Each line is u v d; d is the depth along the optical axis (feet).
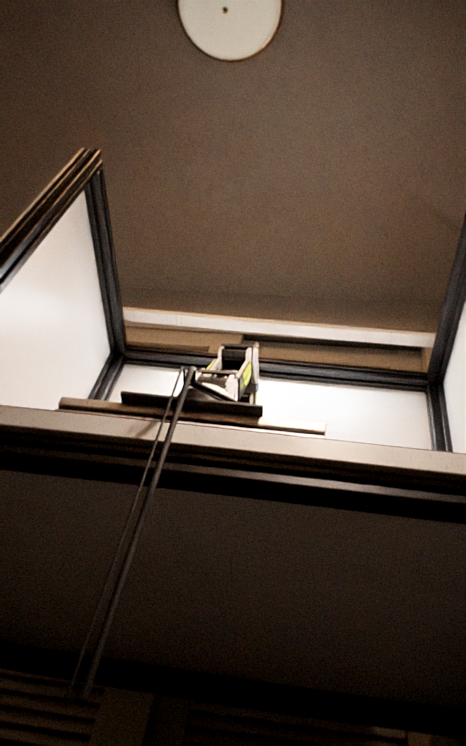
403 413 5.560
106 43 6.248
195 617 3.332
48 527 3.027
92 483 2.776
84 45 6.289
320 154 6.610
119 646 3.648
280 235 7.237
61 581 3.308
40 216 4.064
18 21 6.235
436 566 2.779
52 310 4.645
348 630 3.194
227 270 7.620
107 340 5.915
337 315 7.309
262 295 7.748
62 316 4.835
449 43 5.807
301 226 7.132
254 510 2.729
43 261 4.424
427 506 2.386
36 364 4.464
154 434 2.581
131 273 7.849
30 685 4.328
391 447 2.525
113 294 5.604
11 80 6.607
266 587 3.069
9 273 3.694
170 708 4.277
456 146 6.362
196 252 7.532
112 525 2.944
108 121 6.727
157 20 6.053
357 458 2.480
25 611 3.560
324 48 5.992
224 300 7.687
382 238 7.080
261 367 5.864
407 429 5.410
